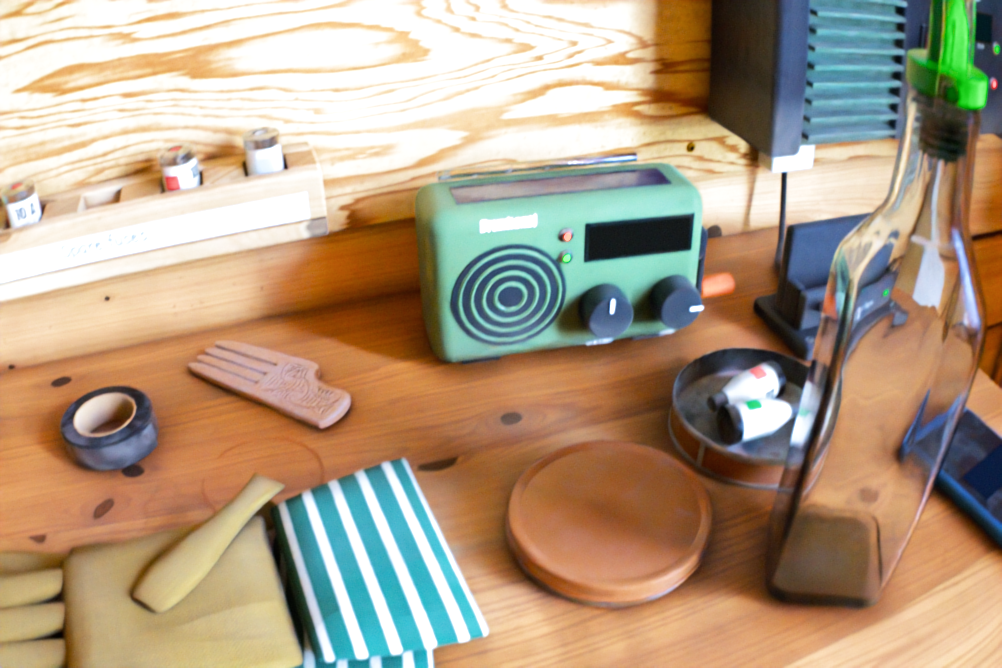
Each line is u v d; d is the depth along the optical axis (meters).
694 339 0.528
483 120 0.533
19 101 0.447
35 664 0.319
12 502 0.437
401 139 0.527
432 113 0.522
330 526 0.375
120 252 0.463
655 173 0.492
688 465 0.433
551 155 0.558
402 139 0.527
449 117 0.526
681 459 0.437
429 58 0.501
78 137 0.470
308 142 0.509
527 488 0.409
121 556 0.369
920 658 0.302
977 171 0.687
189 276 0.554
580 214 0.469
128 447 0.454
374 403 0.497
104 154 0.481
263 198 0.469
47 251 0.450
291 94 0.493
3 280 0.451
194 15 0.451
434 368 0.522
